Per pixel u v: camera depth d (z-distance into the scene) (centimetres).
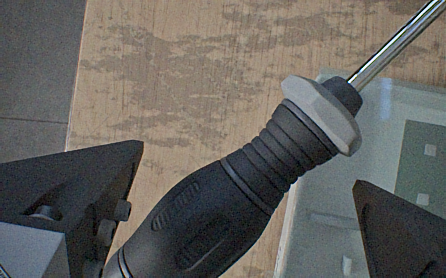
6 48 128.9
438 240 9.1
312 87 10.6
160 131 29.8
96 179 8.8
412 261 8.9
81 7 128.1
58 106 125.4
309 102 10.4
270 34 29.9
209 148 29.4
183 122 29.8
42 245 5.9
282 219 28.5
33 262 5.6
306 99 10.5
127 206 10.2
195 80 30.0
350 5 29.6
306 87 10.8
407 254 9.2
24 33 128.9
